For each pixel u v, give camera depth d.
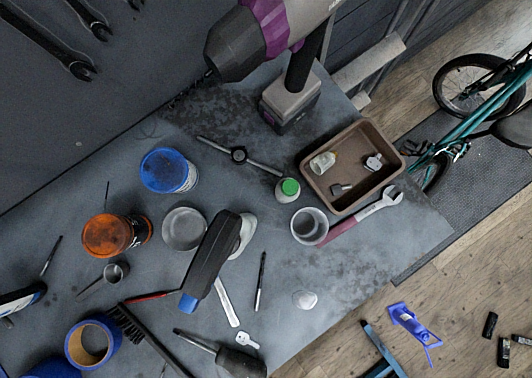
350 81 0.561
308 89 0.280
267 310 0.327
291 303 0.328
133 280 0.330
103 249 0.264
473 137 0.771
